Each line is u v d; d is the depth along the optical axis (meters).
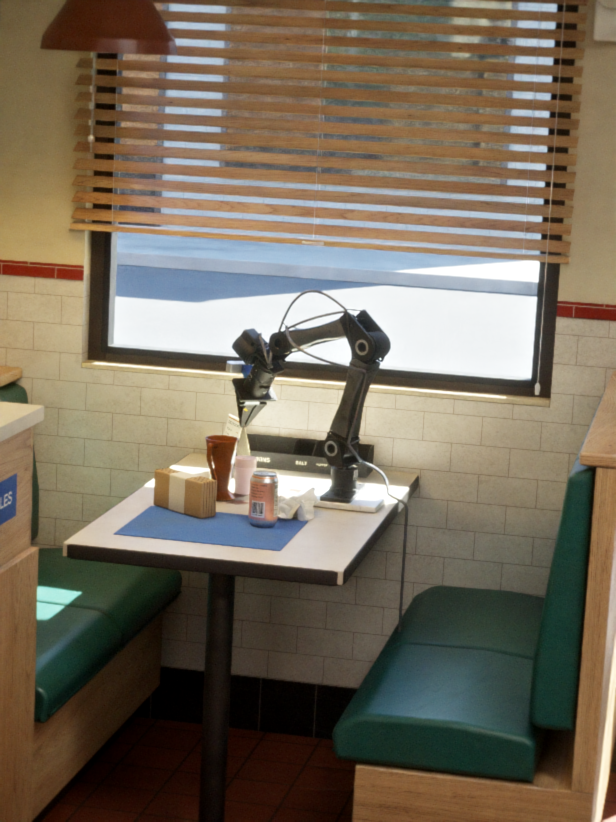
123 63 5.159
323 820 4.803
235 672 5.398
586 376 5.073
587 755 4.077
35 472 5.375
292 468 5.143
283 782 5.039
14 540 4.120
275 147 5.088
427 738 4.149
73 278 5.301
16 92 5.259
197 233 5.163
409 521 5.230
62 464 5.402
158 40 4.277
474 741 4.129
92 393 5.351
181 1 5.085
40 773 4.473
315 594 5.315
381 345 4.718
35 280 5.333
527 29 4.943
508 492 5.163
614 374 4.982
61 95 5.235
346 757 4.194
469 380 5.184
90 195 5.235
